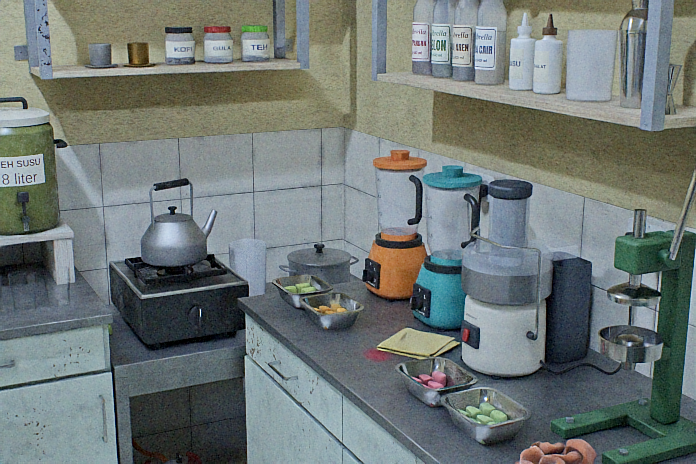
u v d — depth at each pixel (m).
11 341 2.392
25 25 2.782
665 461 1.713
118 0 2.888
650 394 1.995
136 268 2.764
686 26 1.886
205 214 3.166
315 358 2.186
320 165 3.313
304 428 2.304
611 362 2.165
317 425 2.229
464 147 2.644
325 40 3.216
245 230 3.243
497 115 2.488
